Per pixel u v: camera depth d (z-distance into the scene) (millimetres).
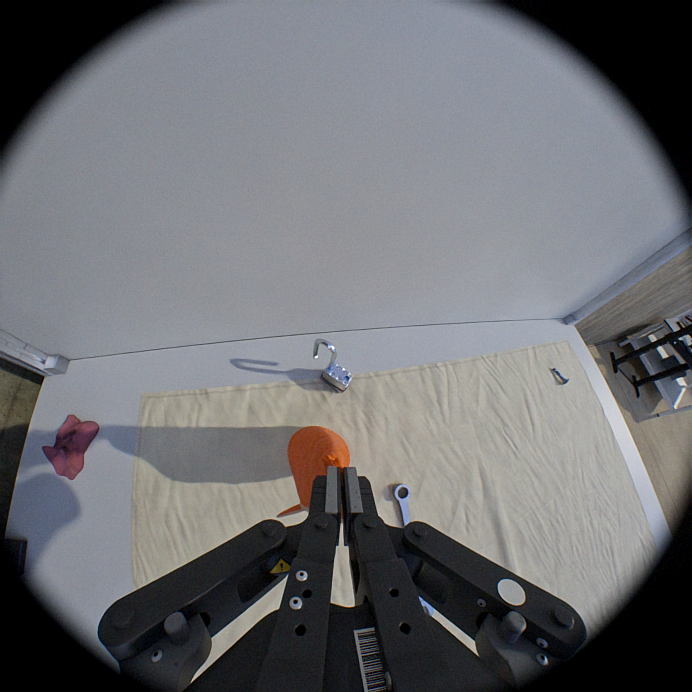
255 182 189
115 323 307
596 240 309
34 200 114
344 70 111
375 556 54
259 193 201
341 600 247
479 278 399
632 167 162
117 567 207
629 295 753
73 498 237
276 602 234
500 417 445
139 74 80
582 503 349
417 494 349
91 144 104
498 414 448
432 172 203
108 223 169
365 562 51
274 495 322
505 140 163
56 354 322
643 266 400
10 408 344
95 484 260
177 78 92
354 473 104
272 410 391
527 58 92
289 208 226
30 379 419
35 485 223
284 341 463
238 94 114
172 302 309
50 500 221
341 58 103
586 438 445
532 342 591
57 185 115
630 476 394
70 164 108
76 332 291
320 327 467
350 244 290
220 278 295
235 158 162
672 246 312
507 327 599
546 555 290
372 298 410
